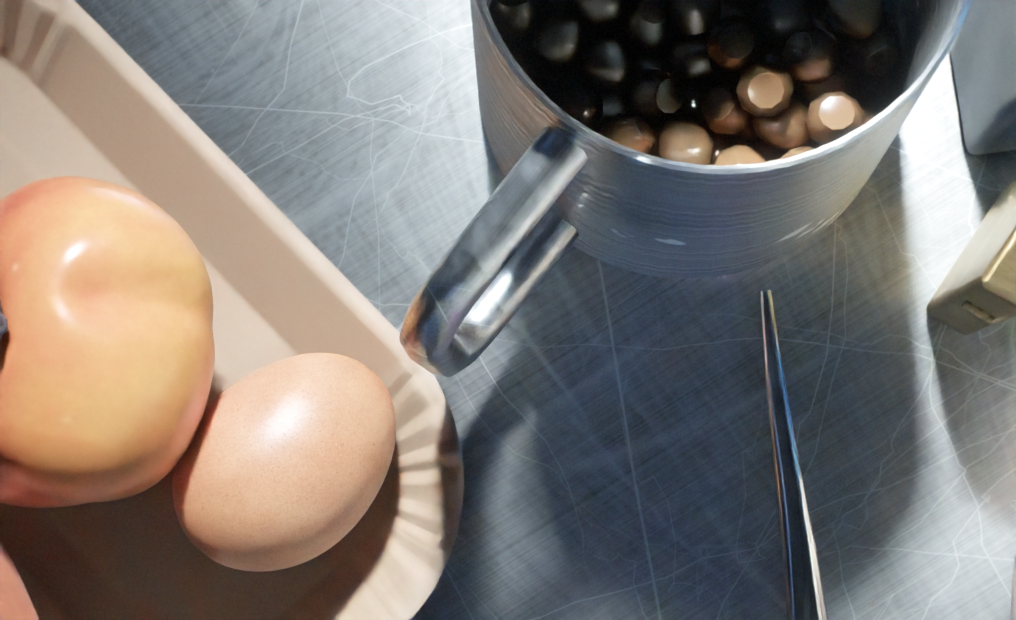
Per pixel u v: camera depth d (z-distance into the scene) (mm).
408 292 389
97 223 327
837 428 388
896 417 388
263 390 353
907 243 389
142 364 326
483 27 285
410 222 390
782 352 388
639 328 389
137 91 375
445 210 390
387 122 391
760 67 355
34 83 391
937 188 390
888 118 280
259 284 384
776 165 279
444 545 371
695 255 355
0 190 390
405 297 389
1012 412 388
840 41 371
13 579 361
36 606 384
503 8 368
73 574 387
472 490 388
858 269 389
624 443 388
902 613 386
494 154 381
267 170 391
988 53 355
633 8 367
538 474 388
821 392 388
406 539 378
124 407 325
